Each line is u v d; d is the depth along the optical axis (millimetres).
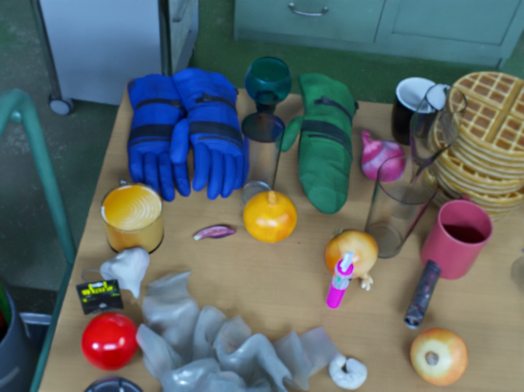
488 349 881
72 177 1958
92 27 1806
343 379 819
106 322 782
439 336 812
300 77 1090
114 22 1783
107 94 2011
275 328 873
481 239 928
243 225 976
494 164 896
